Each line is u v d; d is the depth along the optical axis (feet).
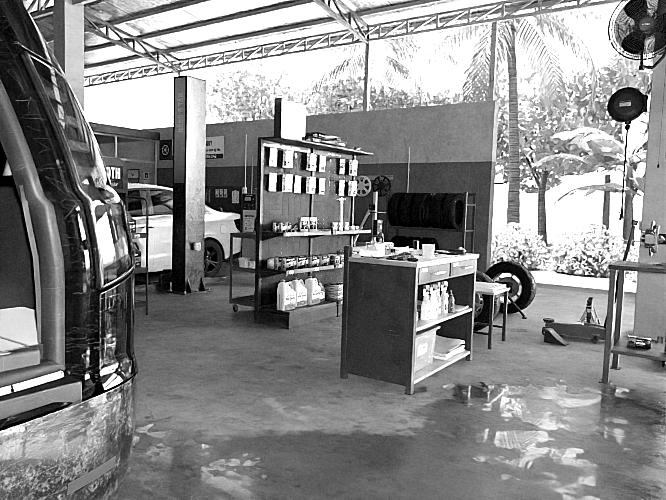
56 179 4.069
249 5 34.063
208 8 35.111
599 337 17.426
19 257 5.660
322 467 8.518
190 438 9.418
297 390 12.032
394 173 33.543
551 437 9.927
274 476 8.189
